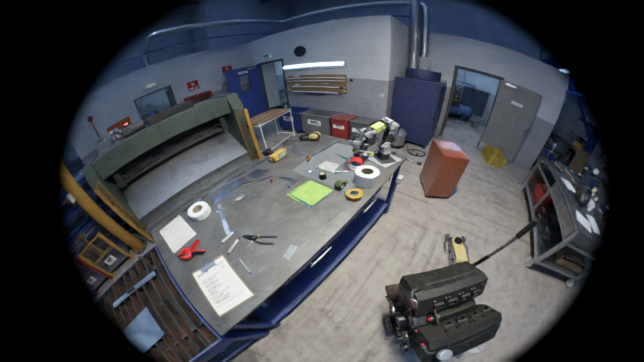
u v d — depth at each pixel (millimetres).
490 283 1261
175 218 999
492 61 1933
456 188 2426
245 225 973
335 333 1092
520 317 825
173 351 357
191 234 904
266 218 1014
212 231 931
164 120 1574
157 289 661
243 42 4701
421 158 3084
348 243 1612
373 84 2747
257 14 3953
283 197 1149
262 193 1184
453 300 787
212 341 498
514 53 1461
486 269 1399
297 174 1337
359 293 1391
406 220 2023
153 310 575
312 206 1082
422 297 803
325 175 1251
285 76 3564
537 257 1126
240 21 2381
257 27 4521
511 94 2136
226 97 2122
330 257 1504
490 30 2235
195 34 3552
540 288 989
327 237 910
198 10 2412
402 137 3123
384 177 1282
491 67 2050
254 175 1348
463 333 566
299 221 995
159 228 922
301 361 862
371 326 1129
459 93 4336
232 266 765
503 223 1839
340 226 963
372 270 1569
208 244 859
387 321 1037
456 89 4297
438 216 2038
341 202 1102
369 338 1038
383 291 1390
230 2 2694
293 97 3946
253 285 694
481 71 2256
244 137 2634
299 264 790
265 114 3204
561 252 962
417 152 3256
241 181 1295
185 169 2266
